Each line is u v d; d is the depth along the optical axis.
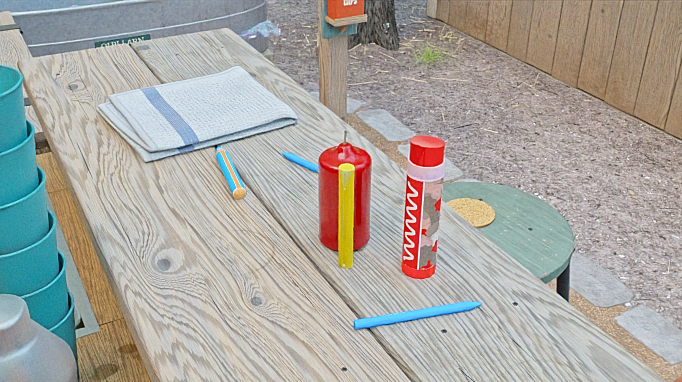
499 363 0.623
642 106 3.492
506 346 0.641
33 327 0.565
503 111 3.609
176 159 0.924
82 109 1.048
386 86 3.863
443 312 0.671
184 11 2.734
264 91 1.050
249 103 1.022
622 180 3.042
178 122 0.969
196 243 0.769
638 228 2.738
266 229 0.792
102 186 0.867
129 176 0.887
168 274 0.724
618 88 3.594
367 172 0.720
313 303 0.688
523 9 4.052
